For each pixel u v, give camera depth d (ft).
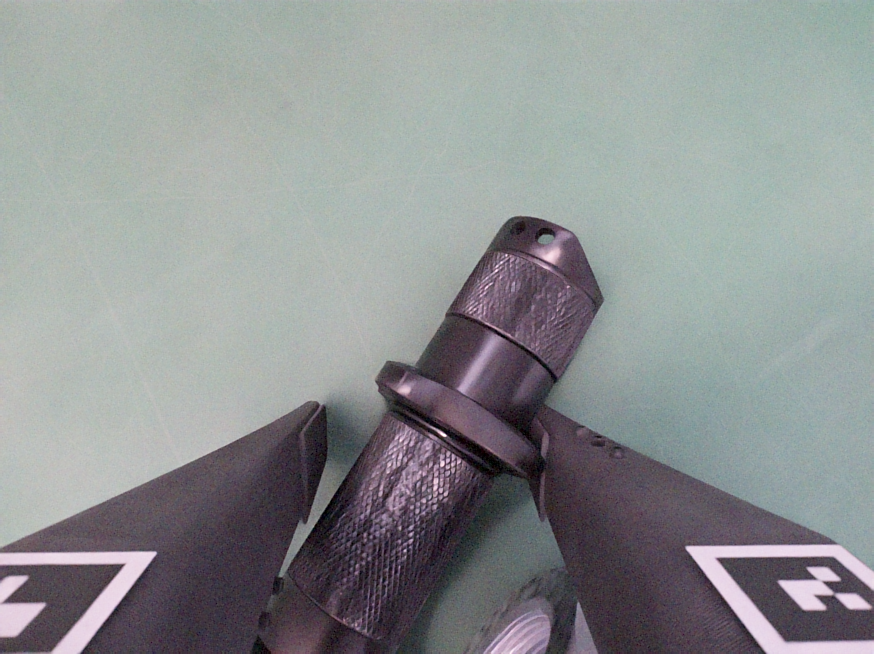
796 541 0.206
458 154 0.487
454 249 0.476
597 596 0.254
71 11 0.489
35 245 0.462
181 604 0.191
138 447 0.445
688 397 0.469
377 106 0.490
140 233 0.467
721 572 0.187
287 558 0.439
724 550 0.200
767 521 0.221
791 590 0.179
